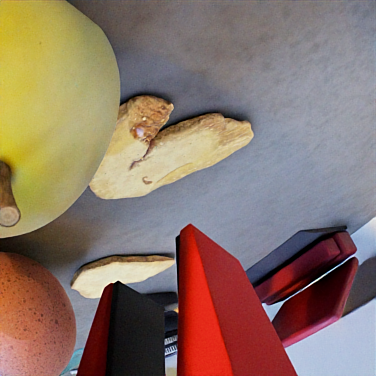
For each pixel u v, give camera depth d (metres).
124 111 0.105
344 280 0.309
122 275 0.210
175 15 0.087
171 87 0.110
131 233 0.181
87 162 0.055
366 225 0.411
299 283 0.364
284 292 0.376
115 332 0.072
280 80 0.126
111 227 0.168
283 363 0.055
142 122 0.111
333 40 0.116
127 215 0.165
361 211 0.343
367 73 0.142
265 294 0.364
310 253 0.330
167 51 0.097
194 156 0.136
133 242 0.190
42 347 0.114
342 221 0.340
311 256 0.329
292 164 0.187
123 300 0.080
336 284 0.316
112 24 0.083
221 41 0.101
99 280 0.203
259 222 0.240
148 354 0.074
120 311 0.077
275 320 0.365
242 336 0.052
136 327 0.077
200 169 0.145
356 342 0.369
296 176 0.202
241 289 0.068
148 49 0.094
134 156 0.121
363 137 0.196
